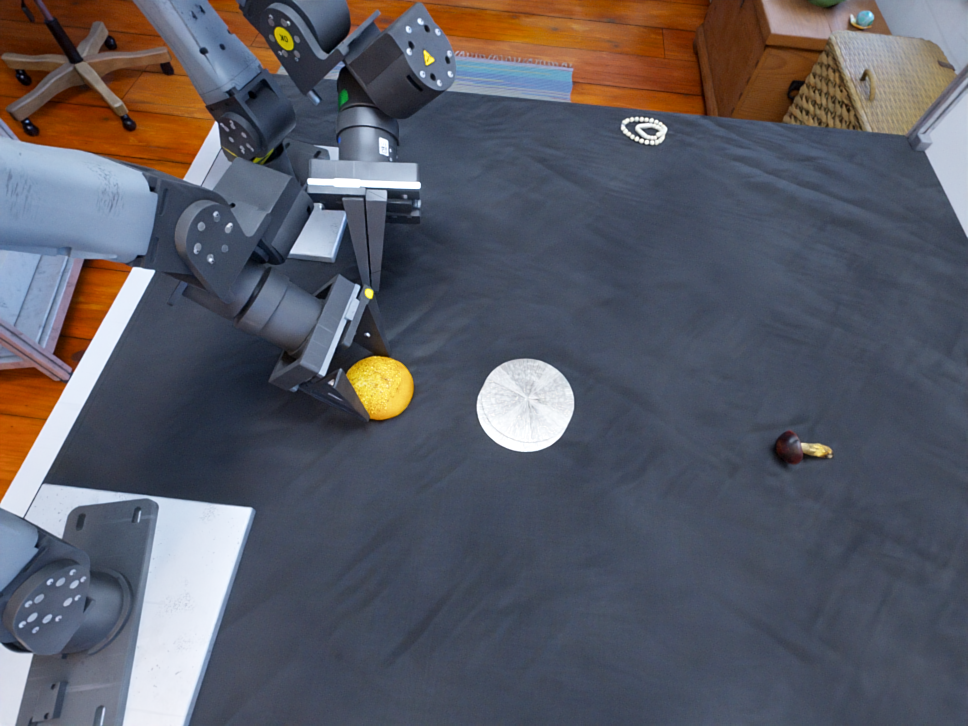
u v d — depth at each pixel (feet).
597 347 1.949
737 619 1.502
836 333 2.021
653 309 2.047
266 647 1.425
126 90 7.340
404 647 1.437
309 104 2.606
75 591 1.141
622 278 2.120
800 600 1.534
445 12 8.675
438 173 2.390
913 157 2.572
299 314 1.418
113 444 1.694
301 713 1.353
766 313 2.058
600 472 1.707
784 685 1.424
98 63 6.957
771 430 1.805
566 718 1.369
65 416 1.747
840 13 5.885
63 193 0.832
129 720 1.298
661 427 1.796
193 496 1.621
